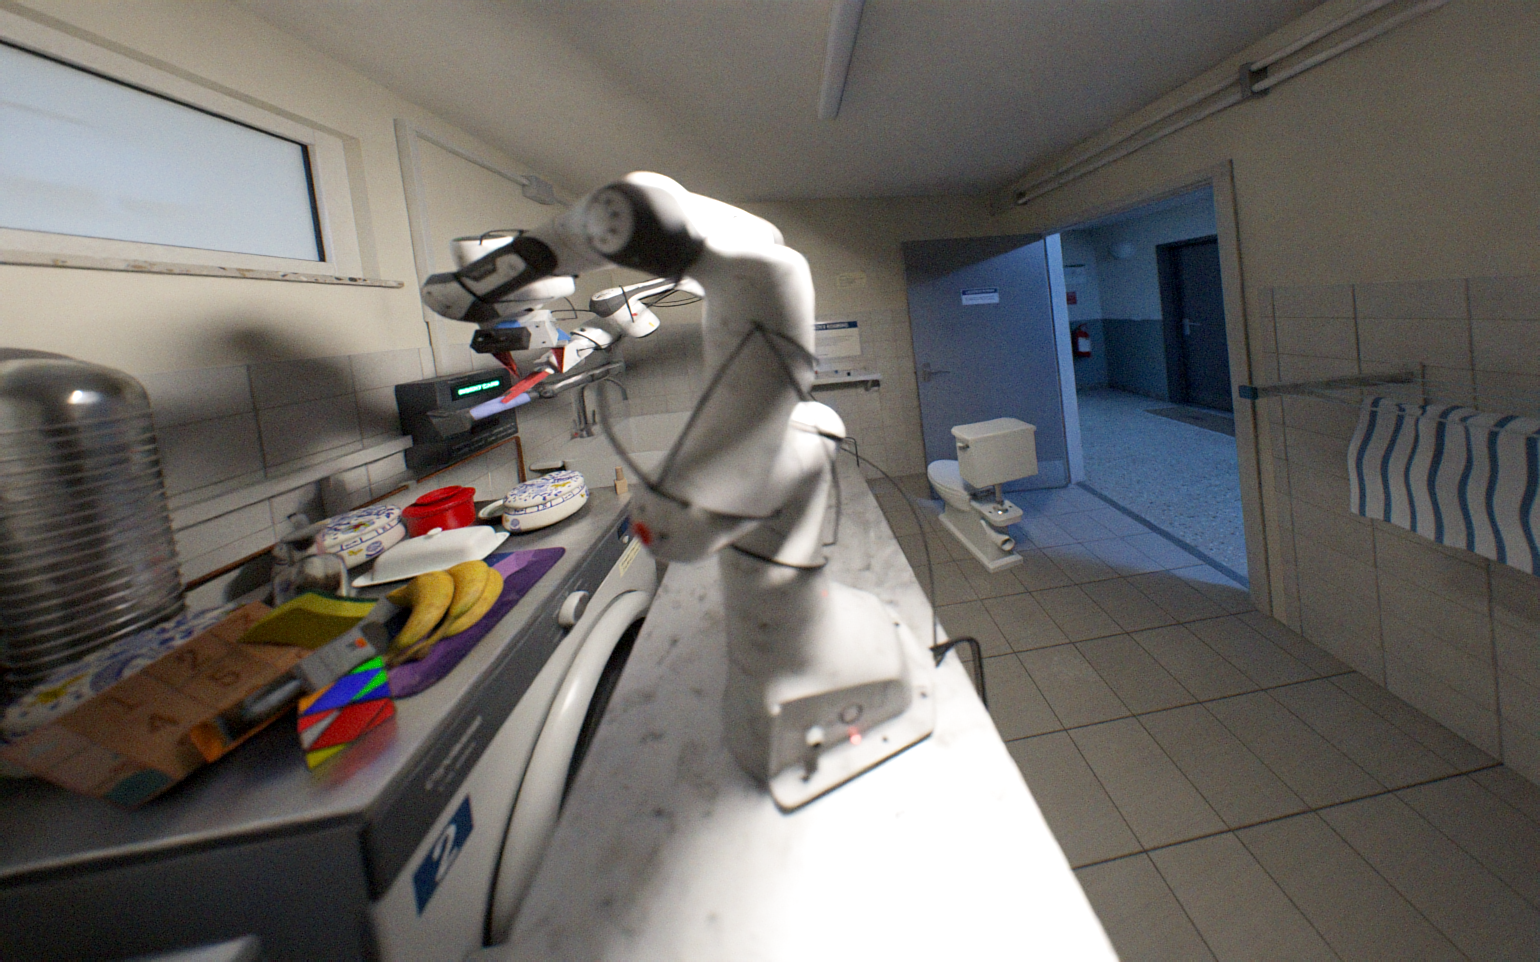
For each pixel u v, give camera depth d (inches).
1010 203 86.72
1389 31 31.93
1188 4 34.38
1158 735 34.30
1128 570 54.61
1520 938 22.74
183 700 13.97
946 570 57.18
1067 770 32.23
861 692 12.58
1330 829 27.75
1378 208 33.69
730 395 11.58
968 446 53.18
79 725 12.31
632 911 9.22
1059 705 37.36
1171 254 128.37
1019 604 49.94
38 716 13.54
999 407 77.57
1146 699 37.36
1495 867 25.48
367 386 33.09
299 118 31.29
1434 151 30.49
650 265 11.36
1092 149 62.83
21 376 16.58
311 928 12.08
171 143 25.54
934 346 76.64
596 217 10.72
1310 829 27.82
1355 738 33.06
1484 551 23.31
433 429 35.48
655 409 83.56
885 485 85.51
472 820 15.63
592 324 33.00
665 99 43.51
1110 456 92.36
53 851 11.65
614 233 10.61
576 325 66.72
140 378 21.73
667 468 10.01
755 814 10.85
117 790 12.44
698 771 11.98
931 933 8.60
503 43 33.36
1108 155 59.99
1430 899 24.37
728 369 11.62
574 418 62.48
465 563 21.68
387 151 37.58
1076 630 45.52
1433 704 33.91
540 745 19.07
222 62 26.81
